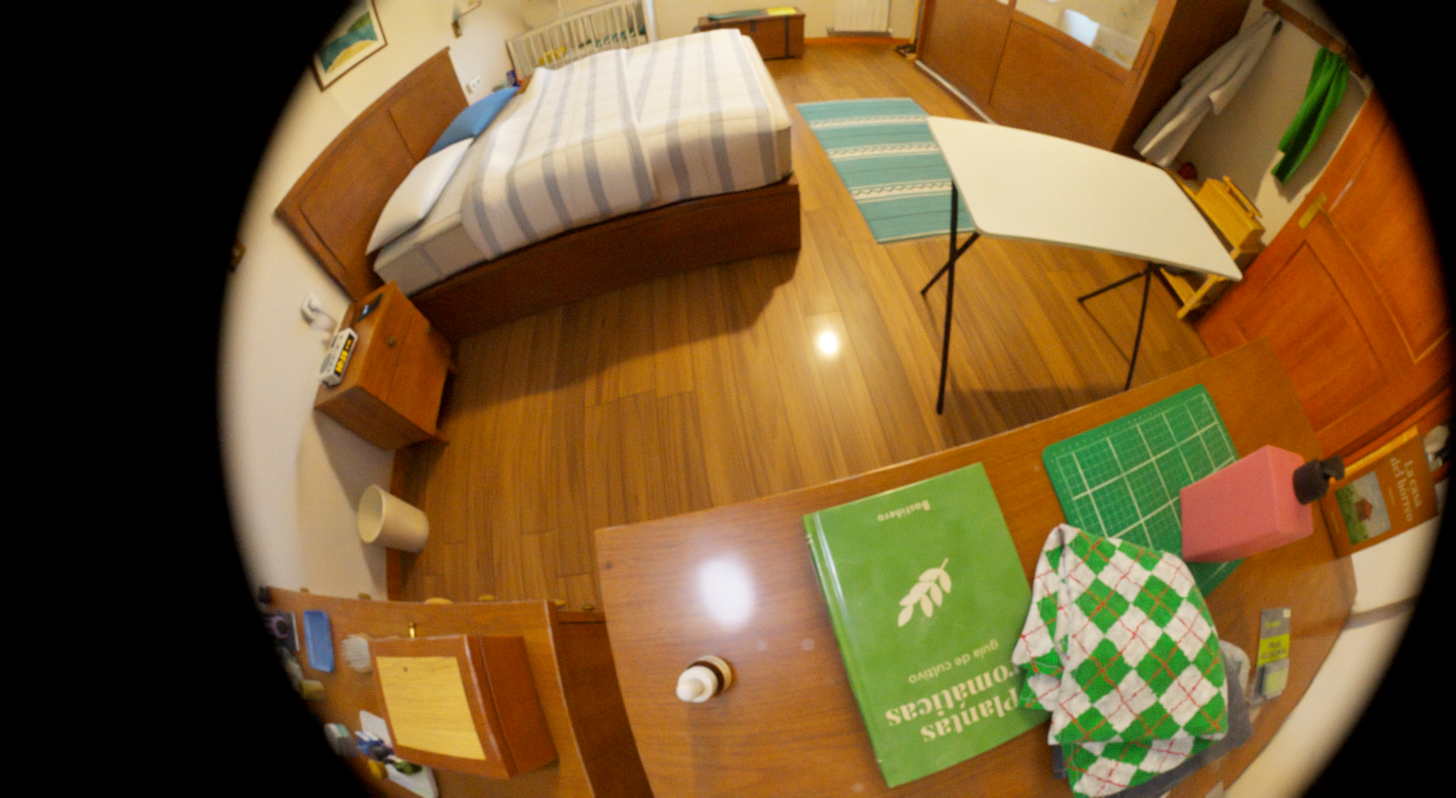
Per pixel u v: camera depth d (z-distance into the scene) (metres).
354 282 0.854
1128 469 0.338
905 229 1.821
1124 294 1.746
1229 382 0.401
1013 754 0.221
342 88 0.487
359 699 0.215
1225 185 1.281
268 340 0.407
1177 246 0.860
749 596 0.282
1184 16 0.817
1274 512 0.192
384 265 0.942
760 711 0.240
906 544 0.287
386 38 0.616
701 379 1.409
